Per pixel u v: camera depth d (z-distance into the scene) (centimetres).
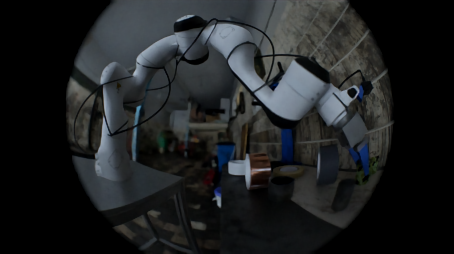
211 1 126.7
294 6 29.8
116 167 14.2
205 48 32.4
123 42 147.2
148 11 98.7
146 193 15.1
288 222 7.4
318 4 12.5
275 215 10.3
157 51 25.3
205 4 133.2
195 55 32.2
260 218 10.4
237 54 23.7
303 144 45.5
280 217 9.3
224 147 309.7
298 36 40.3
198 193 142.5
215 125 600.4
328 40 20.9
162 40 25.6
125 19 73.9
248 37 22.3
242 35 21.3
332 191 9.4
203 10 149.8
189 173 252.5
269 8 63.3
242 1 128.1
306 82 13.6
